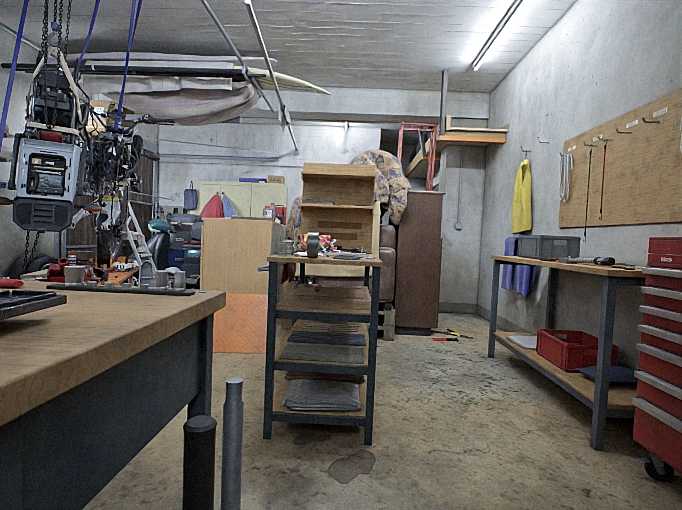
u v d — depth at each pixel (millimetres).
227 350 3044
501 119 4582
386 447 1755
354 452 1702
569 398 2414
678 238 1459
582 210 2843
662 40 2157
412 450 1739
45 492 306
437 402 2274
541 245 2668
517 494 1458
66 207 2399
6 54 3874
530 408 2242
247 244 3374
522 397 2401
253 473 1519
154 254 5585
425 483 1504
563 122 3186
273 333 1757
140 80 3957
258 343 3095
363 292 2443
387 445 1773
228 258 3370
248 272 3385
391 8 3271
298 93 5084
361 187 2796
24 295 394
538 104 3647
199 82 3921
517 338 2929
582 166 2866
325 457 1654
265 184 6516
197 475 434
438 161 6174
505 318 4203
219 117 4360
